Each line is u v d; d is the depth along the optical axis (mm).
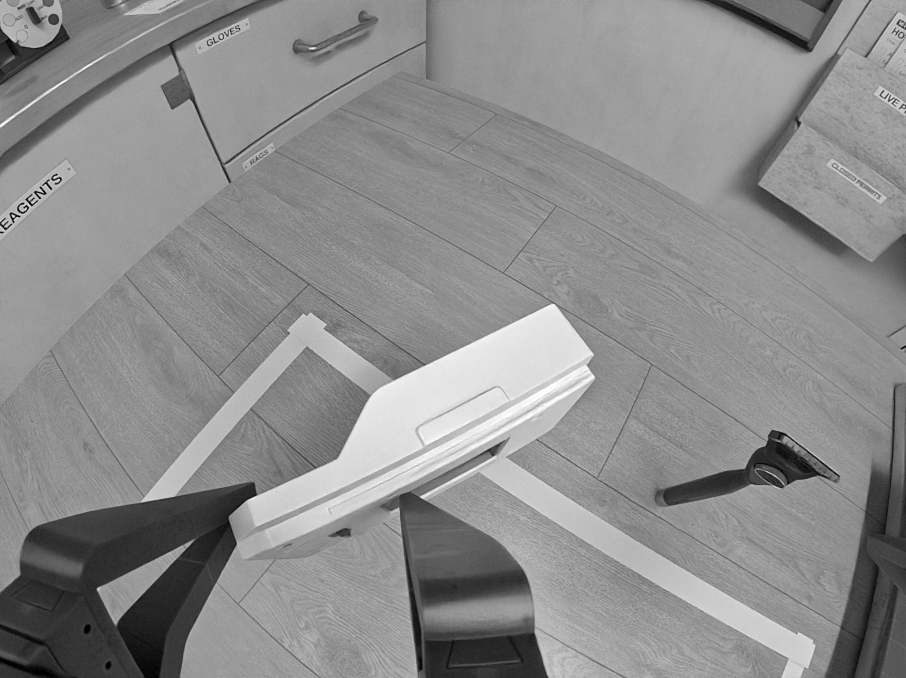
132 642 71
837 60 378
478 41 775
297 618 226
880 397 309
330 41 565
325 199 409
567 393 130
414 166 437
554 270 371
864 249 502
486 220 399
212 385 305
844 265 603
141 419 287
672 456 286
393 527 260
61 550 56
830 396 310
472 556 72
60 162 356
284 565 243
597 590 239
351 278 360
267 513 101
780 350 335
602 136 786
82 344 317
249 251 374
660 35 555
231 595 229
